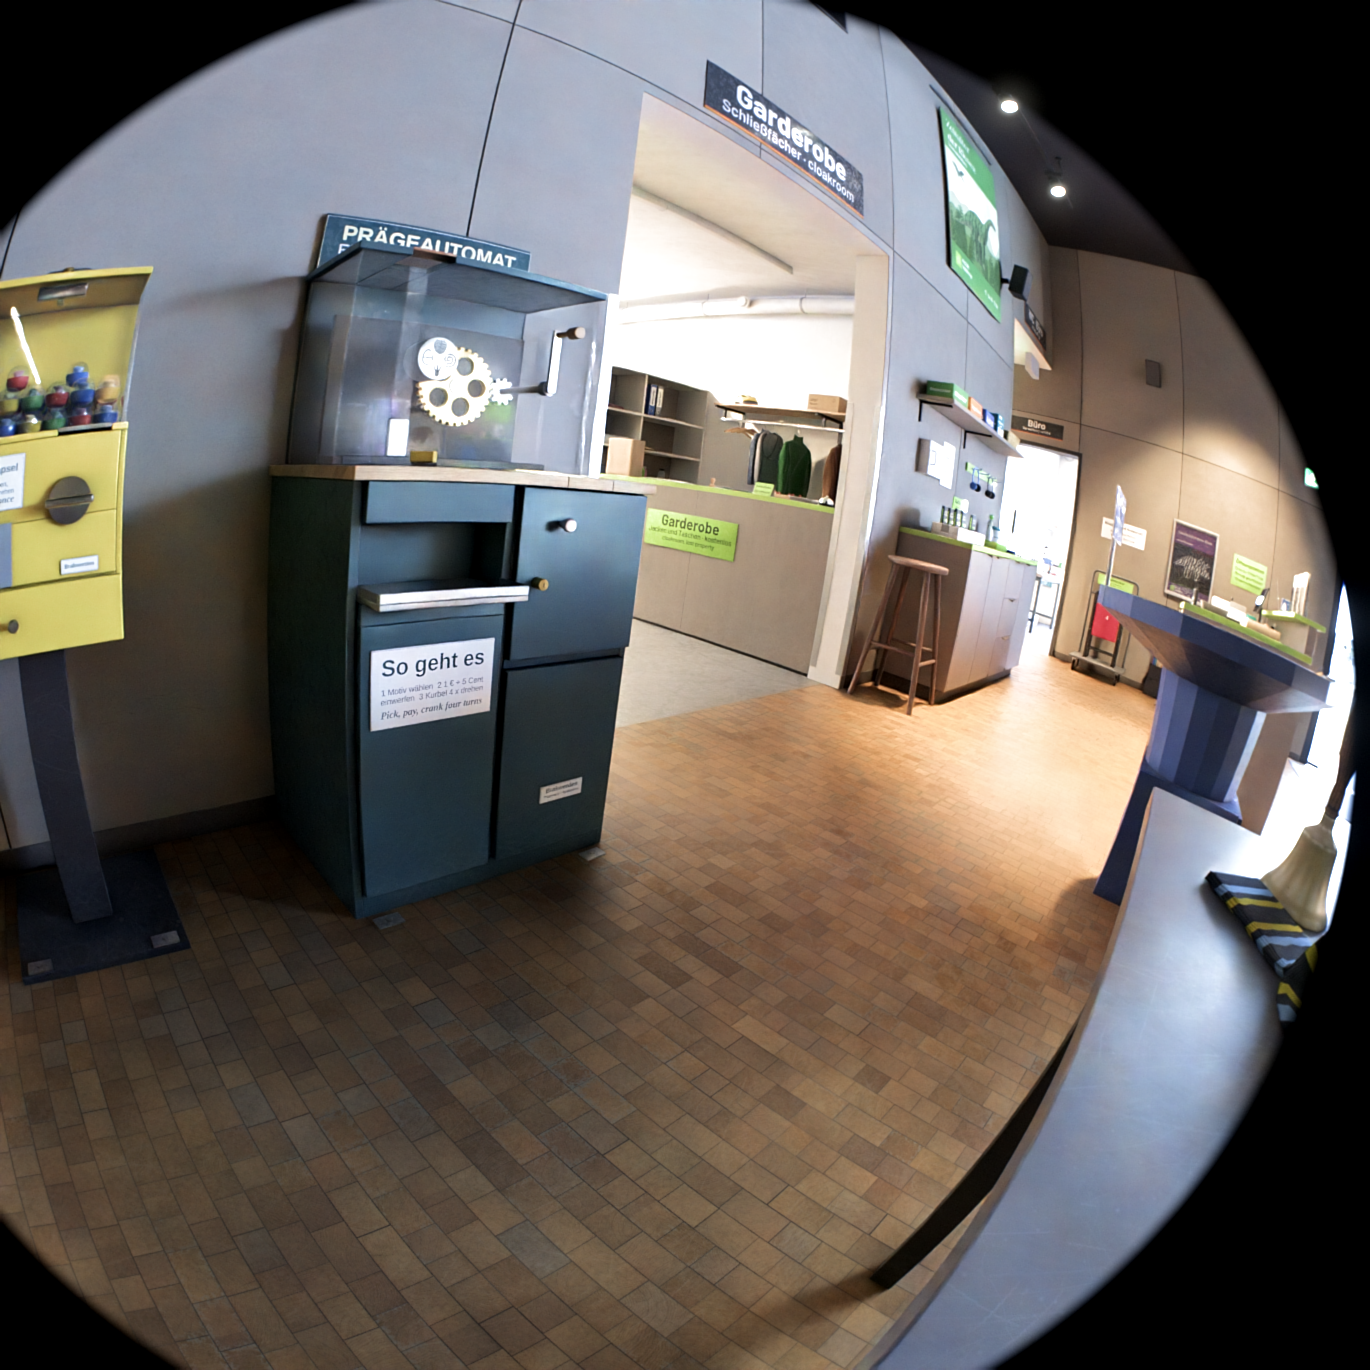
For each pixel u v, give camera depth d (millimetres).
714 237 4252
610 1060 1103
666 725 2714
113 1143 706
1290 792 2836
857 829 2019
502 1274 678
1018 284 3609
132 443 1168
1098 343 4589
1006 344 4049
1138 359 4293
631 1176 866
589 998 1254
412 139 1230
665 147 2795
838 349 5259
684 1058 1118
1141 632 1420
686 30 1468
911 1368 84
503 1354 551
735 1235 759
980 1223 127
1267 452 3409
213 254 1091
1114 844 1621
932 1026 1193
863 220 2469
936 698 3524
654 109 1667
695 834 1912
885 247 2646
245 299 1197
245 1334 487
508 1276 676
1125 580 5039
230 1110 852
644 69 1484
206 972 1138
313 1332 525
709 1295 658
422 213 1361
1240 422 3572
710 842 1876
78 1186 600
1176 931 253
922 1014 1230
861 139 2266
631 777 2228
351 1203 749
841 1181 846
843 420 5300
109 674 1309
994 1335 86
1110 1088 163
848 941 1476
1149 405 4377
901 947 1456
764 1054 1133
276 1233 664
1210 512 4160
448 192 1372
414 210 1344
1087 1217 114
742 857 1813
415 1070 1025
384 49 1016
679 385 6285
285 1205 715
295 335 1317
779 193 2271
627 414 6048
